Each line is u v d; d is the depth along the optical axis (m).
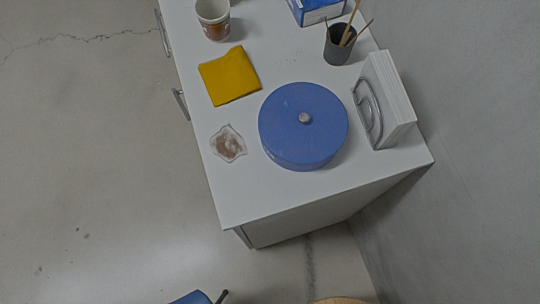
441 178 0.707
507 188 0.536
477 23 0.495
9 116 1.701
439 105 0.640
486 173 0.572
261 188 0.693
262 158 0.712
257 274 1.461
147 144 1.646
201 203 1.556
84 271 1.473
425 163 0.705
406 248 0.987
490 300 0.668
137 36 1.834
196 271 1.467
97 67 1.779
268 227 0.928
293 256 1.481
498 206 0.567
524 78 0.448
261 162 0.710
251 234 0.954
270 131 0.662
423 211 0.823
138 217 1.540
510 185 0.528
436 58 0.607
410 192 0.860
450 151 0.650
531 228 0.514
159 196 1.568
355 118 0.737
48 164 1.622
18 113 1.705
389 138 0.655
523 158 0.489
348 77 0.767
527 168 0.487
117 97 1.724
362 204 1.140
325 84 0.762
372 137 0.718
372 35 0.805
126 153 1.633
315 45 0.793
